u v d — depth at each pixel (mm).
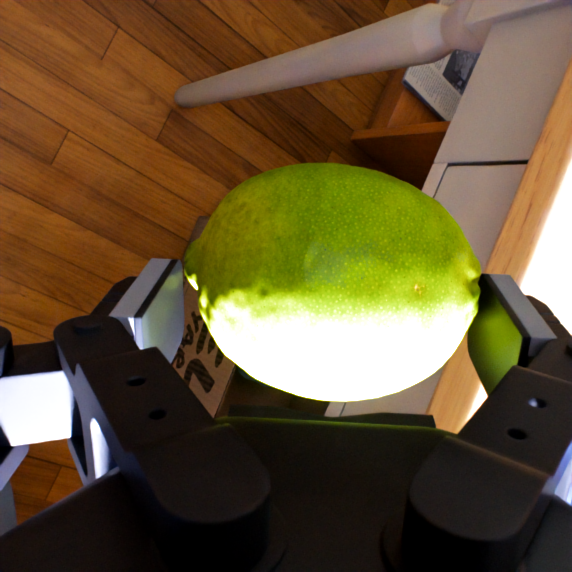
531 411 84
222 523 61
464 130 443
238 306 132
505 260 312
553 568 67
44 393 110
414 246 128
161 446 71
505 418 83
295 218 128
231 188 1050
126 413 81
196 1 971
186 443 72
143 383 90
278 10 1054
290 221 128
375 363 131
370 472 81
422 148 1079
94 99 905
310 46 679
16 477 916
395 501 76
